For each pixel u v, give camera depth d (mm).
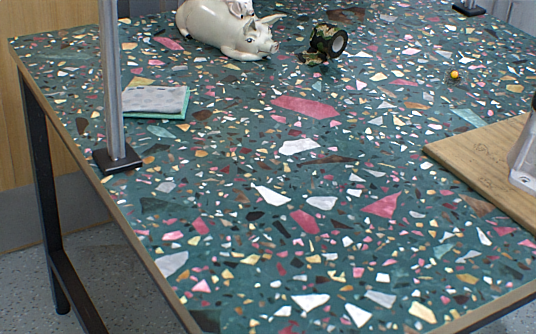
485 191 1052
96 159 1050
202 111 1208
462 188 1075
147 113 1170
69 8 1689
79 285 1586
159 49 1396
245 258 908
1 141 1770
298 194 1031
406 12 1661
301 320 826
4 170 1818
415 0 1733
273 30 1514
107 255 1994
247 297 850
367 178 1078
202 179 1044
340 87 1319
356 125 1207
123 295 1870
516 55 1506
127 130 1140
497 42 1556
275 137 1156
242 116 1204
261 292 859
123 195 998
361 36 1523
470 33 1586
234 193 1021
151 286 1906
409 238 966
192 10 1407
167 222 956
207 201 1001
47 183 1564
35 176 1552
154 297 1873
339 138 1168
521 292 913
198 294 848
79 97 1217
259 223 969
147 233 934
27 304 1815
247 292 857
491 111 1287
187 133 1146
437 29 1590
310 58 1406
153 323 1797
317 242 945
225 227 956
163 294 927
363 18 1609
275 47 1365
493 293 887
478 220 1011
